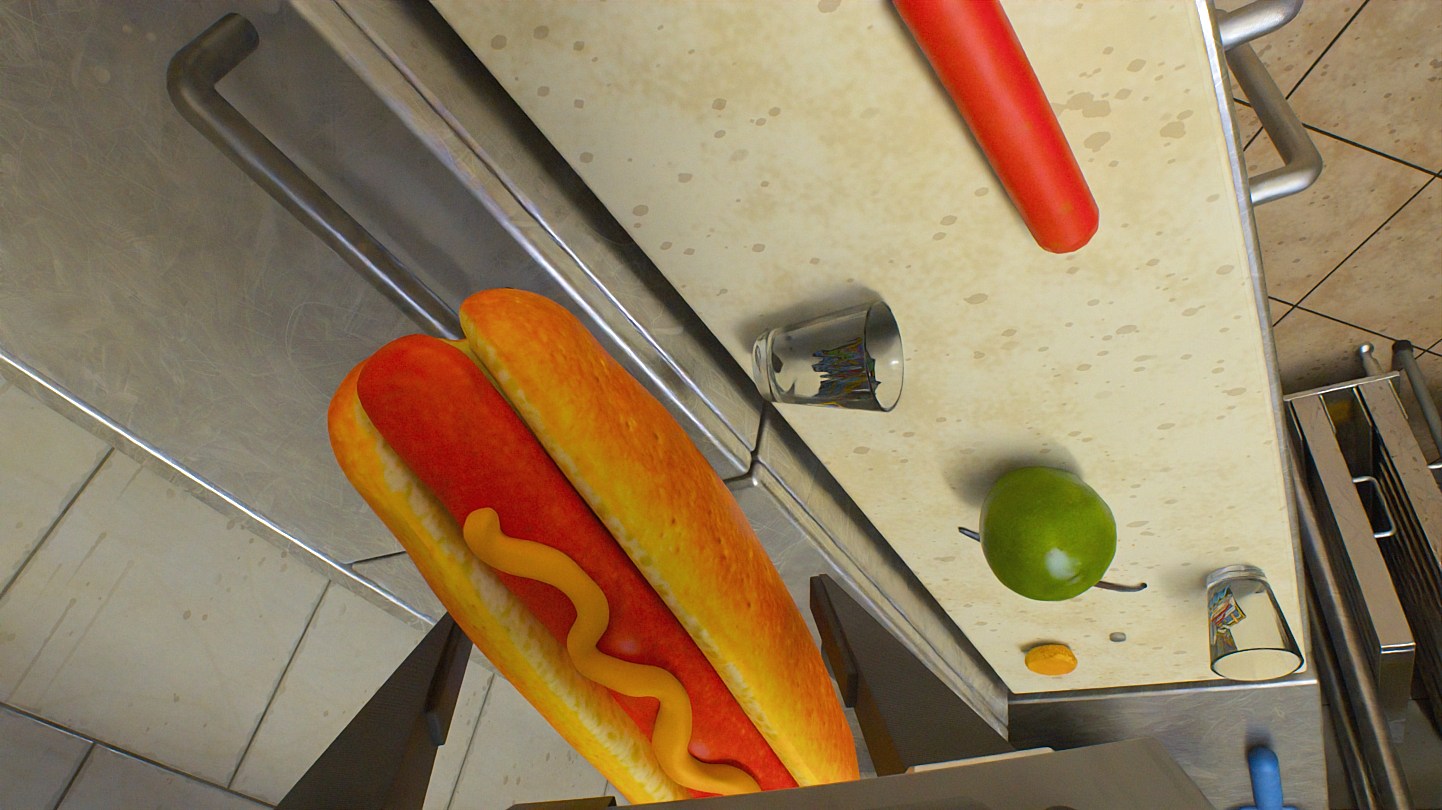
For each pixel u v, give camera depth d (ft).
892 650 0.447
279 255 1.094
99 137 0.973
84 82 0.904
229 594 1.899
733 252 1.122
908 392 1.282
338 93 0.856
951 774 0.272
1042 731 2.409
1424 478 3.747
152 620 1.736
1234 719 2.087
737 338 1.260
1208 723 2.140
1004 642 1.946
